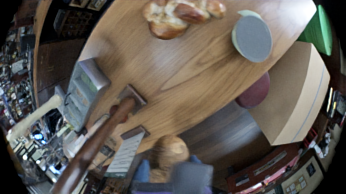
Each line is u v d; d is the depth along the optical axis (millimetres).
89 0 737
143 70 332
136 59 321
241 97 644
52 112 1519
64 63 1150
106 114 412
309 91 367
